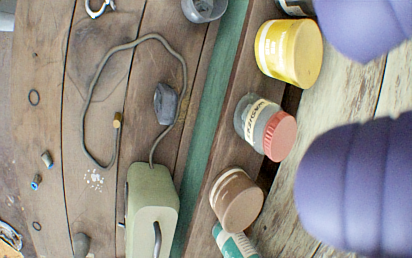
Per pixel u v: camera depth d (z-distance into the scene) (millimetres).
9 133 792
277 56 254
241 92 320
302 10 254
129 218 330
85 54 302
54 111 298
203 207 364
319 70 262
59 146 321
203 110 426
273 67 275
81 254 354
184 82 410
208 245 416
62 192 349
